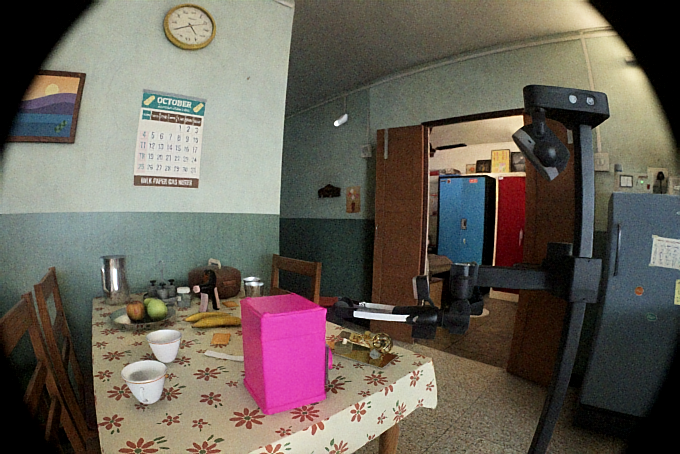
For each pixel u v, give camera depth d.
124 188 1.187
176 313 1.030
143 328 0.836
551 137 0.468
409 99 2.666
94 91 1.007
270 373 0.499
